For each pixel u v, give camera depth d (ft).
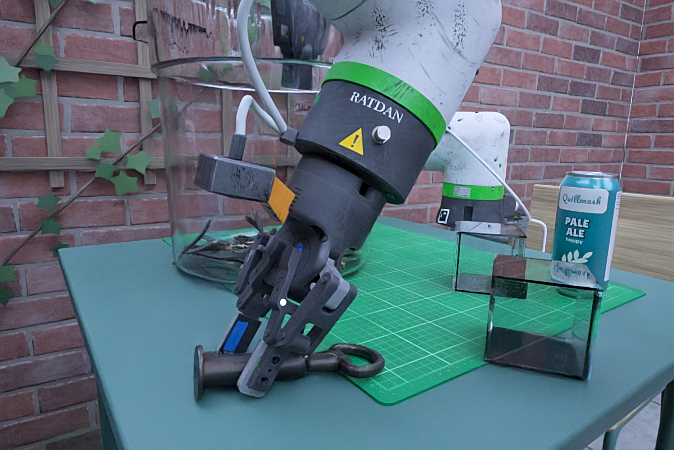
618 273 2.144
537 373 1.183
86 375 3.648
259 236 1.260
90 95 3.323
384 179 0.998
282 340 0.944
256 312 1.181
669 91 6.866
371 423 0.954
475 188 3.095
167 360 1.196
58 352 3.510
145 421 0.939
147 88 3.473
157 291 1.720
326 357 1.119
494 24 1.084
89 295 1.657
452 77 1.030
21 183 3.194
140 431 0.907
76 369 3.589
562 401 1.056
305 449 0.869
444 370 1.168
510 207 3.369
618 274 2.127
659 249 3.202
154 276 1.901
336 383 1.107
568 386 1.123
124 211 3.580
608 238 1.679
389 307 1.600
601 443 4.479
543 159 6.371
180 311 1.531
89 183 3.328
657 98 7.010
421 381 1.112
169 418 0.952
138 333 1.353
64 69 3.146
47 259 3.358
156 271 1.971
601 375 1.182
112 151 3.362
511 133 5.906
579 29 6.294
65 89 3.234
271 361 1.004
